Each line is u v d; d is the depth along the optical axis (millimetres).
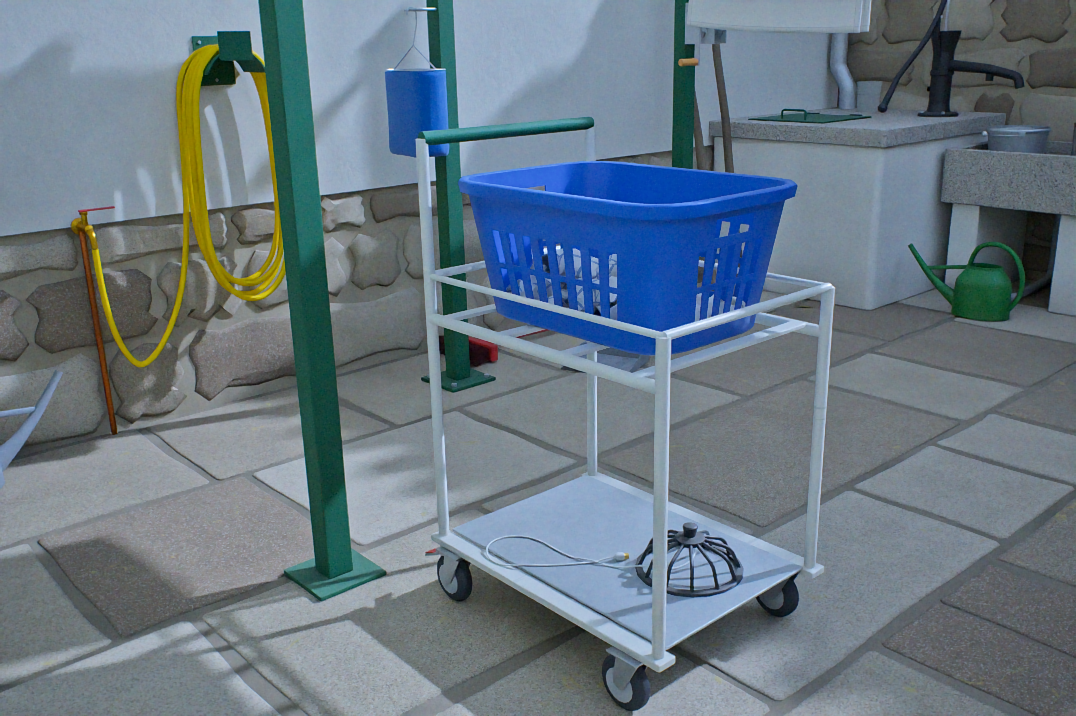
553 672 1799
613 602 1754
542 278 1703
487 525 2045
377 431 2948
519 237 1710
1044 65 4321
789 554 1914
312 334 1954
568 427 2939
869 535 2263
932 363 3429
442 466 1971
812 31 2324
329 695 1751
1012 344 3616
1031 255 4538
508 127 1898
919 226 4214
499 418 3023
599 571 1857
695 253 1526
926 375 3311
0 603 2069
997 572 2095
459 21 3483
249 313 3211
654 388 1469
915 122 4113
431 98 2934
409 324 3621
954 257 4258
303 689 1769
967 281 3922
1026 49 4374
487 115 3650
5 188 2651
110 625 1987
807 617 1950
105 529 2378
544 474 2625
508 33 3633
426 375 3432
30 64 2627
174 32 2853
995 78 4487
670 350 1451
